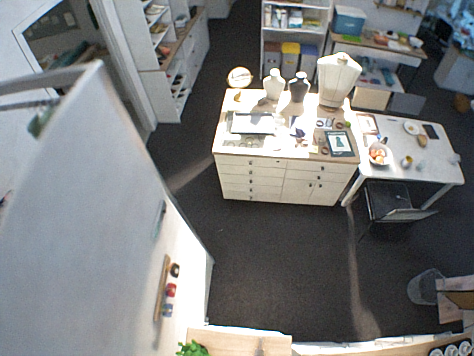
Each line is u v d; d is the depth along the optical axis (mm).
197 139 3157
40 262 366
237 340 1223
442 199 2710
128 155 716
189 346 1047
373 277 2244
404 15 2972
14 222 308
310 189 2318
